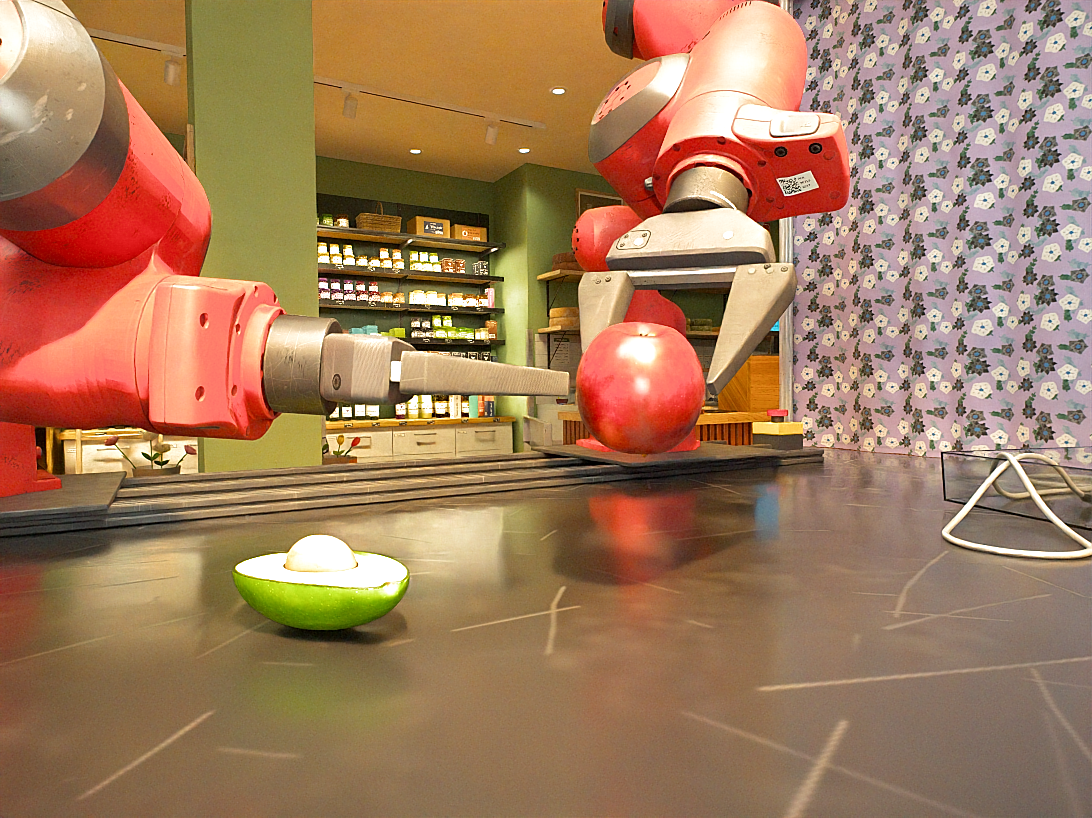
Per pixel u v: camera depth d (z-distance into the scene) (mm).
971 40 1109
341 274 5259
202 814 210
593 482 915
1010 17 1063
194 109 2056
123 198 334
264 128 2154
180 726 265
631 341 370
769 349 6696
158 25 3292
